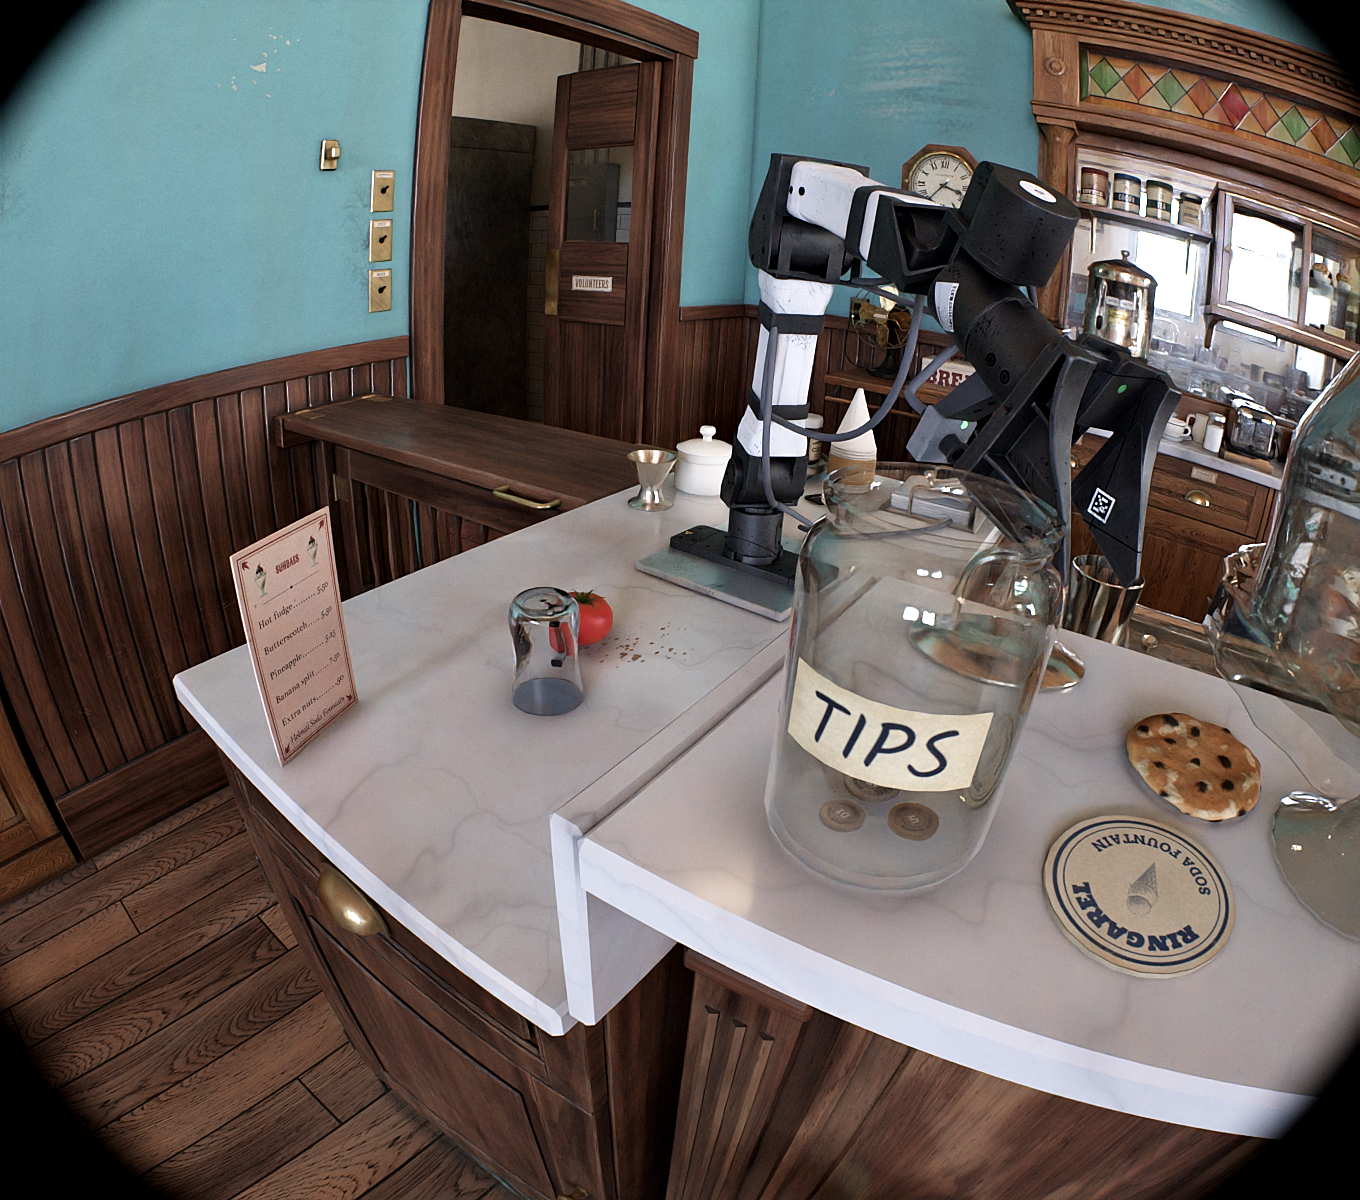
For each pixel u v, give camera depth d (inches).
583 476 47.63
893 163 104.02
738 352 130.29
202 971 44.58
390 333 71.47
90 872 49.95
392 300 70.27
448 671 26.02
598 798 11.67
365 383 70.68
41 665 46.04
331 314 64.69
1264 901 8.58
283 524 66.89
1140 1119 10.75
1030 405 13.38
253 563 18.10
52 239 37.56
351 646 26.97
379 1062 33.83
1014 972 8.27
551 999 14.10
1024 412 13.52
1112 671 15.71
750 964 9.38
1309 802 10.65
